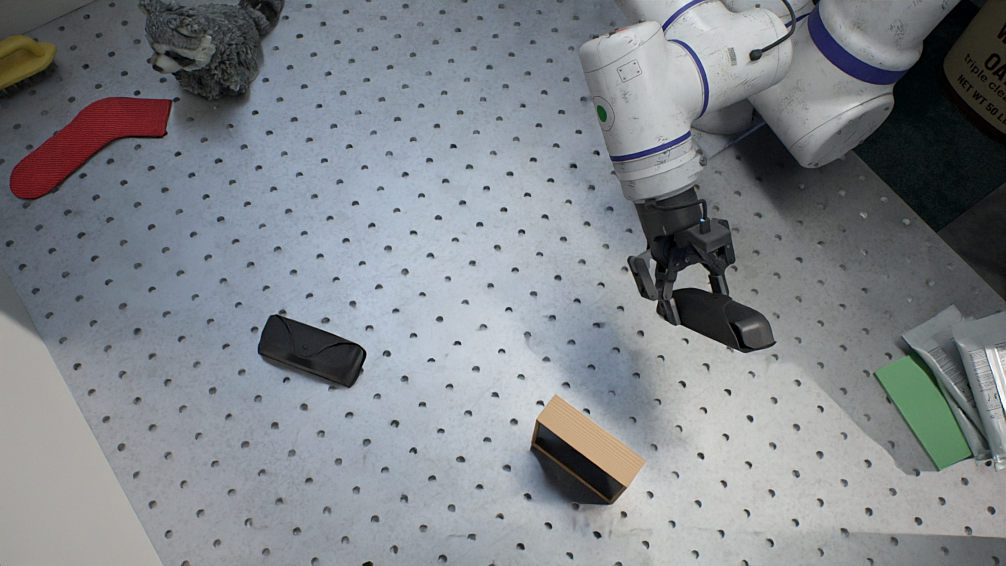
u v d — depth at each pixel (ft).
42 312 4.352
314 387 4.229
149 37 4.386
